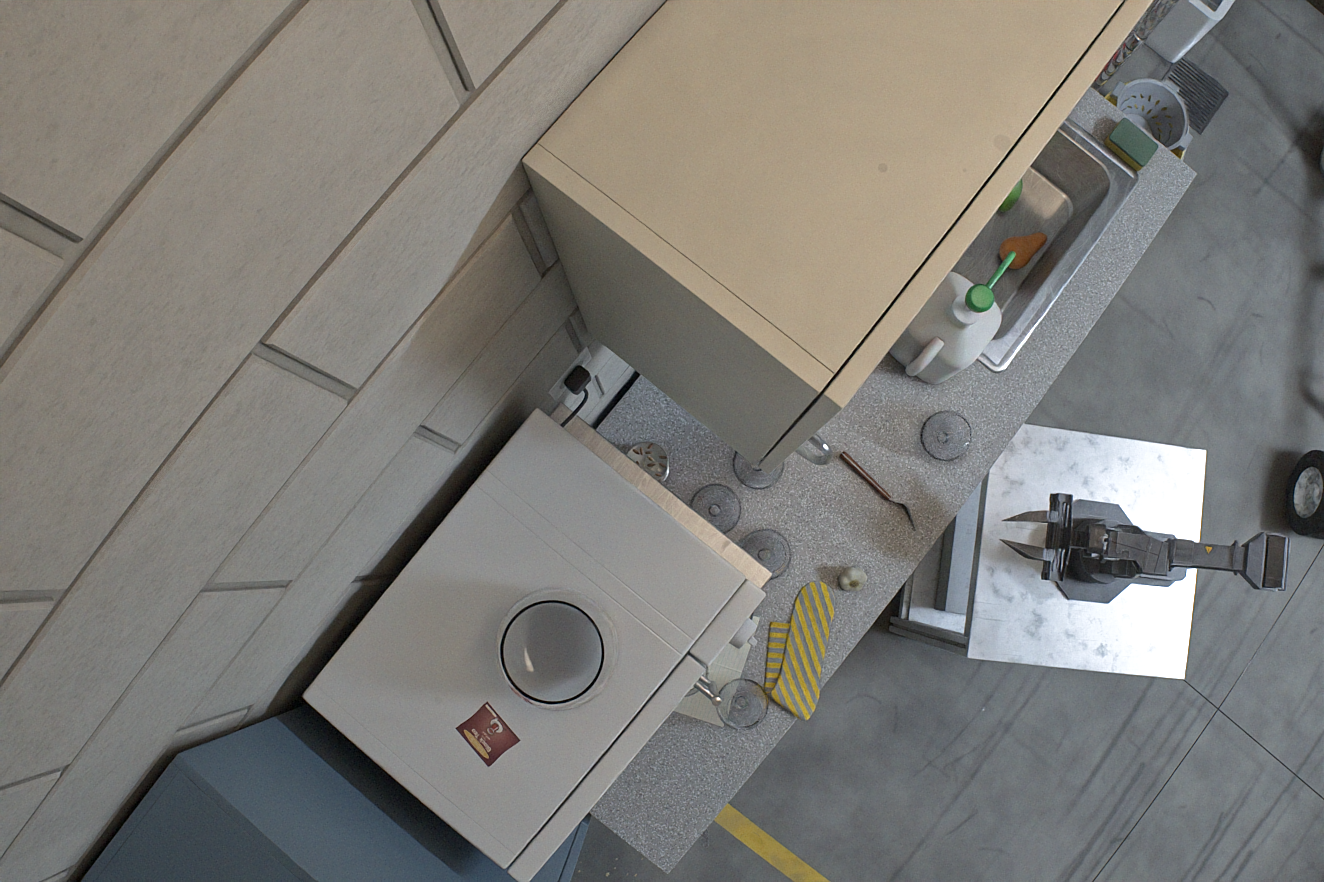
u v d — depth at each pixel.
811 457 1.263
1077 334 1.913
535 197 0.835
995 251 2.110
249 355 0.606
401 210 0.640
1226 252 2.871
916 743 2.695
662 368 1.158
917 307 0.737
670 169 0.750
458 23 0.541
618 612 1.201
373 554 1.173
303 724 1.268
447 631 1.198
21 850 0.776
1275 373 2.822
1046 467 2.008
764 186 0.748
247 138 0.450
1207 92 2.938
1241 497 2.775
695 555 1.209
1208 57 2.955
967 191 0.747
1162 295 2.854
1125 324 2.843
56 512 0.511
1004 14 0.766
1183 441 2.797
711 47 0.763
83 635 0.635
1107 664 1.956
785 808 2.674
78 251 0.405
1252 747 2.679
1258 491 2.777
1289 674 2.706
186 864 0.941
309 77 0.459
